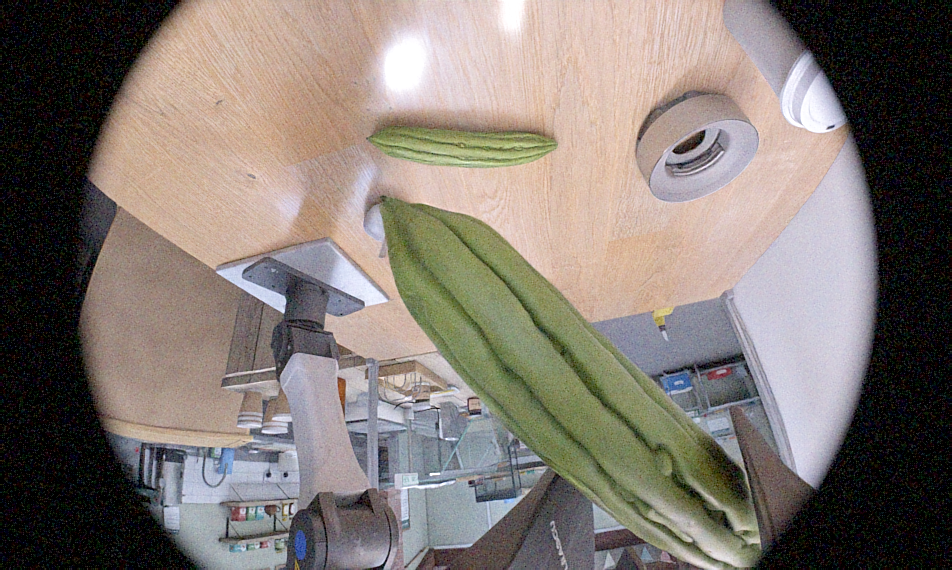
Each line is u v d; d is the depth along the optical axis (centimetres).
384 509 33.9
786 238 59.0
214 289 155.1
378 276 57.9
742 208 52.2
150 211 38.3
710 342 504.0
